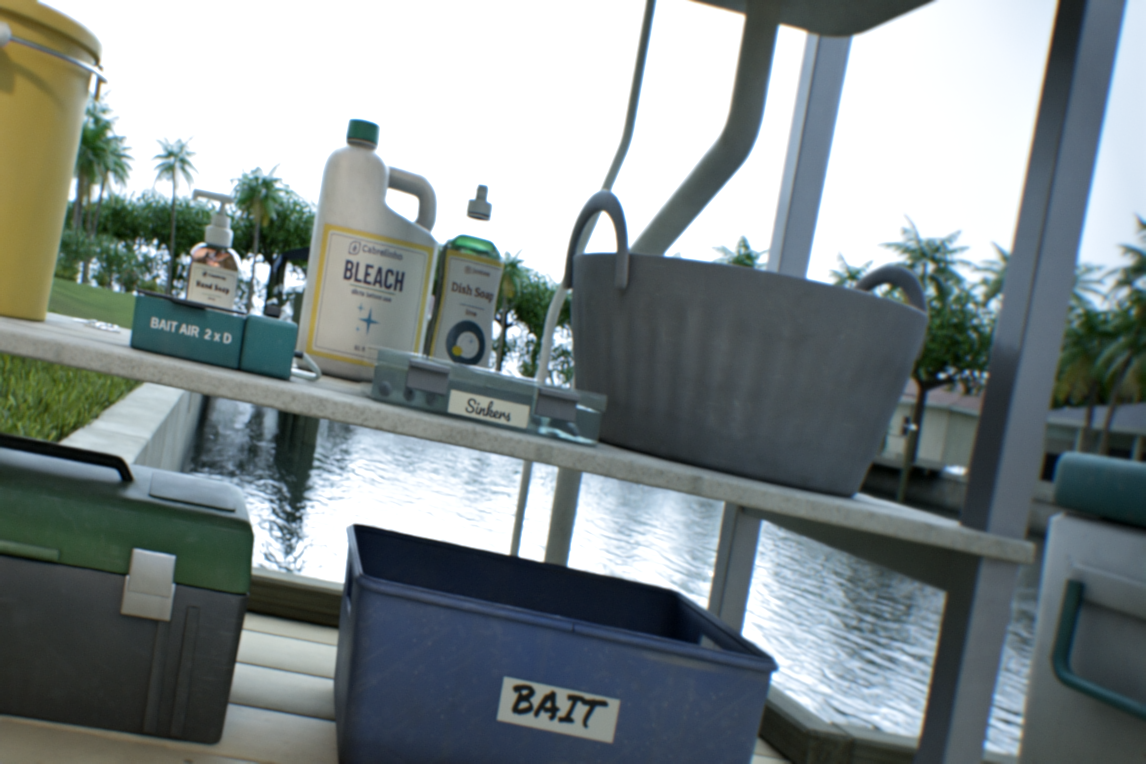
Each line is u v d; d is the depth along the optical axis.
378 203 1.228
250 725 1.044
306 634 1.399
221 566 0.956
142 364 0.819
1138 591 1.081
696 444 0.967
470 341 1.167
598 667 0.960
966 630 0.922
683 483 0.870
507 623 0.954
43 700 0.946
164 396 6.294
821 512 0.884
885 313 0.931
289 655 1.294
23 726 0.930
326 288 1.230
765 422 0.944
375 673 0.957
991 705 0.927
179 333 0.910
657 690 0.964
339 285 1.229
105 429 4.262
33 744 0.899
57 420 3.798
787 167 1.349
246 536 0.960
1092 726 1.130
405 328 1.241
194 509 0.968
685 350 0.956
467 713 0.963
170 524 0.947
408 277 1.237
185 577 0.951
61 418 3.747
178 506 0.966
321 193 1.244
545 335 1.556
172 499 0.986
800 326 0.921
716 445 0.959
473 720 0.963
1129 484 1.116
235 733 1.016
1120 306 46.775
